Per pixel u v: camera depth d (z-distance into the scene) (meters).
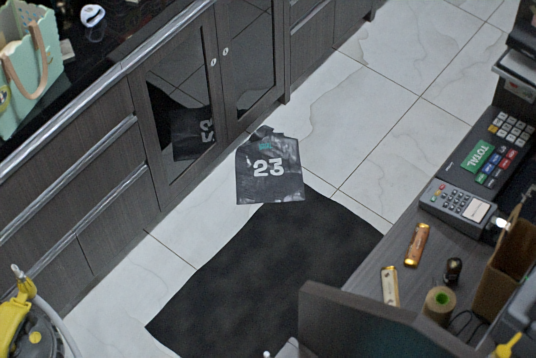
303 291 1.502
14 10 2.070
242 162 3.177
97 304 2.831
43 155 2.194
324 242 2.952
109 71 2.264
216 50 2.663
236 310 2.801
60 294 2.655
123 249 2.963
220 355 2.702
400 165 3.151
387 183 3.102
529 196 1.910
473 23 3.615
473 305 1.719
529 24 1.790
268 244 2.954
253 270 2.893
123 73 2.298
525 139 1.968
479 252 1.829
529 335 1.382
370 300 1.391
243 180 3.121
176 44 2.450
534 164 1.962
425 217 1.890
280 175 3.132
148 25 2.304
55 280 2.583
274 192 3.086
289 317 2.779
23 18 2.284
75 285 2.707
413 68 3.453
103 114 2.331
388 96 3.362
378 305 1.371
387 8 3.682
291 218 3.017
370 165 3.155
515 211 1.534
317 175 3.134
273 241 2.961
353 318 1.430
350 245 2.941
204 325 2.770
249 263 2.910
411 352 1.363
